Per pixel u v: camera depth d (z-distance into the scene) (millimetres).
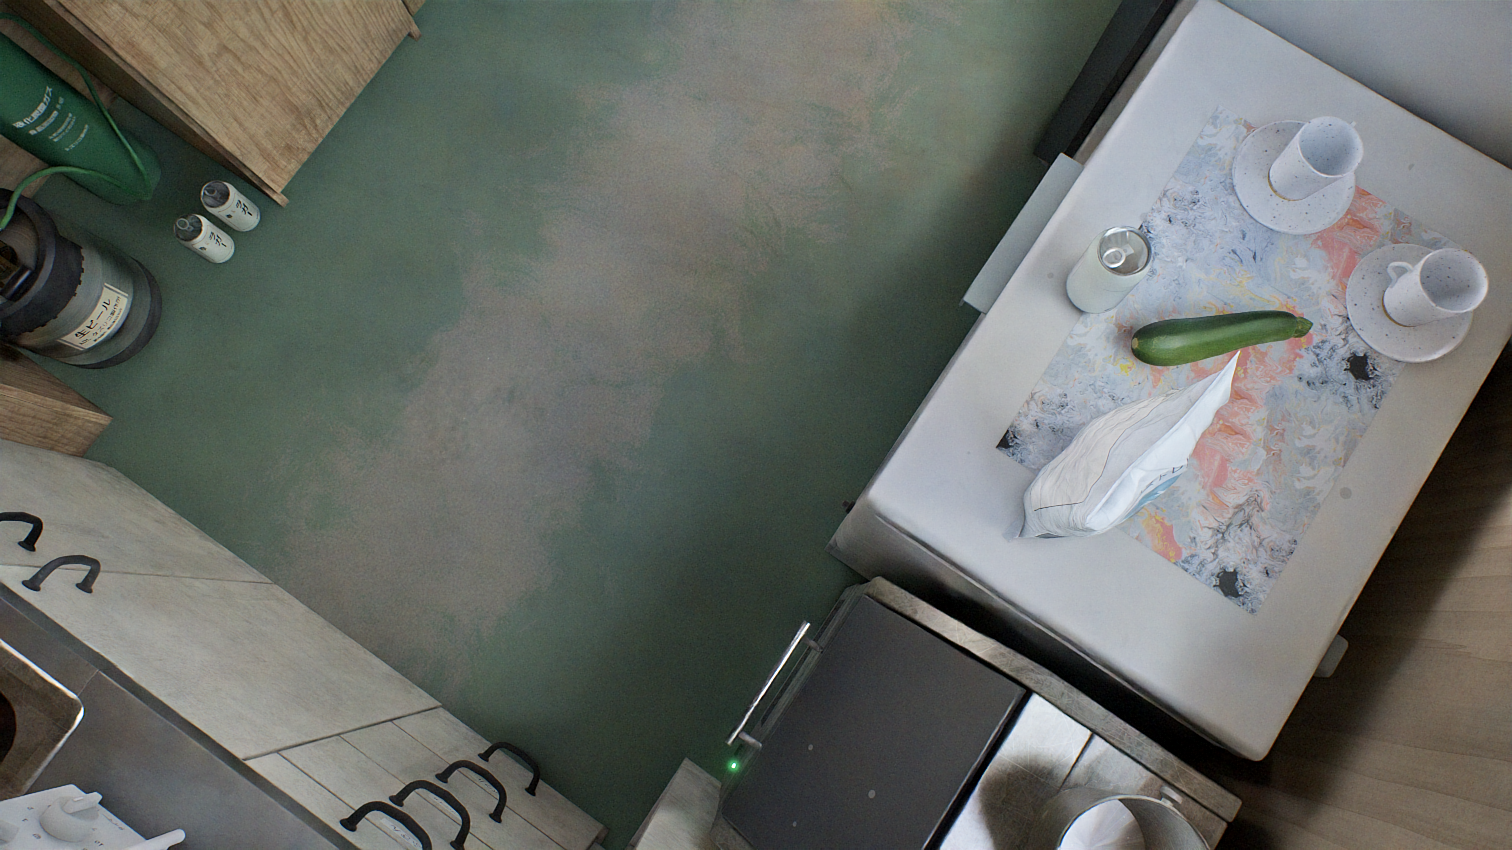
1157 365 1160
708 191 2132
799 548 2003
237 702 1297
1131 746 1167
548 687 1960
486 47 2190
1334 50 1282
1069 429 1178
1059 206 1239
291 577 1998
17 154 2048
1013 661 1212
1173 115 1245
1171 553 1153
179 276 2104
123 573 1473
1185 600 1145
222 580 1740
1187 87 1251
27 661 1089
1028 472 1171
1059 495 1018
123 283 1964
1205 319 1160
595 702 1954
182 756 1073
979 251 2107
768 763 1337
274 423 2051
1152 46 1462
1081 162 1813
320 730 1386
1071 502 977
